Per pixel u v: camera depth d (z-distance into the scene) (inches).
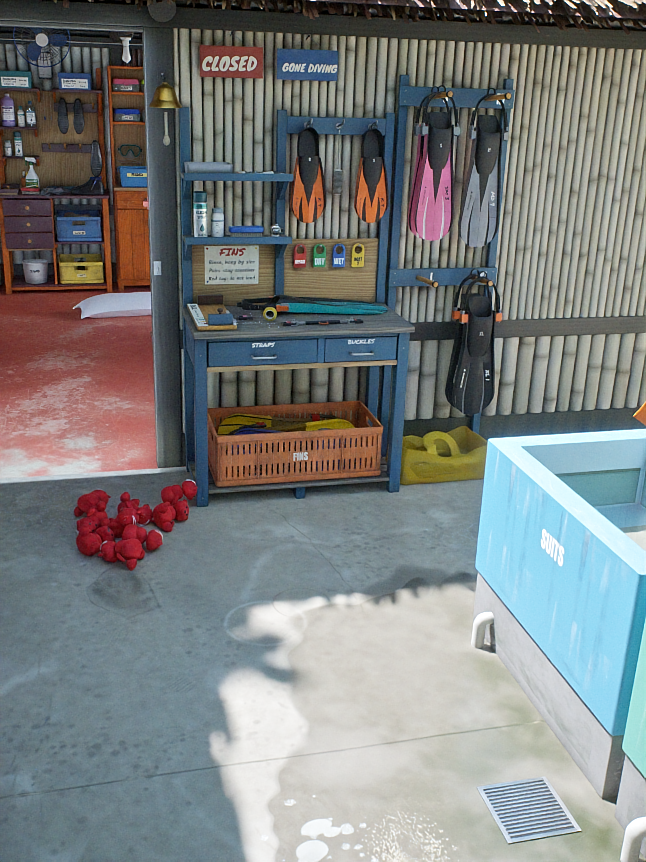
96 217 301.38
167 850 88.65
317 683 113.86
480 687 114.18
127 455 179.37
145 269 311.65
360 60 157.15
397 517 157.82
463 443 188.10
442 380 182.41
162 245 159.80
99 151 303.23
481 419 187.15
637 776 89.98
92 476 169.57
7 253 298.49
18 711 107.05
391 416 163.09
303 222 159.78
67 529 149.74
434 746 103.77
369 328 154.02
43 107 300.59
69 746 101.81
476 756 102.46
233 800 95.04
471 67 162.20
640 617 88.75
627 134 173.39
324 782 97.90
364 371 177.71
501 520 116.10
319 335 153.40
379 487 169.19
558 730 105.33
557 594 102.89
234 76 151.68
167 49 149.13
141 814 92.84
